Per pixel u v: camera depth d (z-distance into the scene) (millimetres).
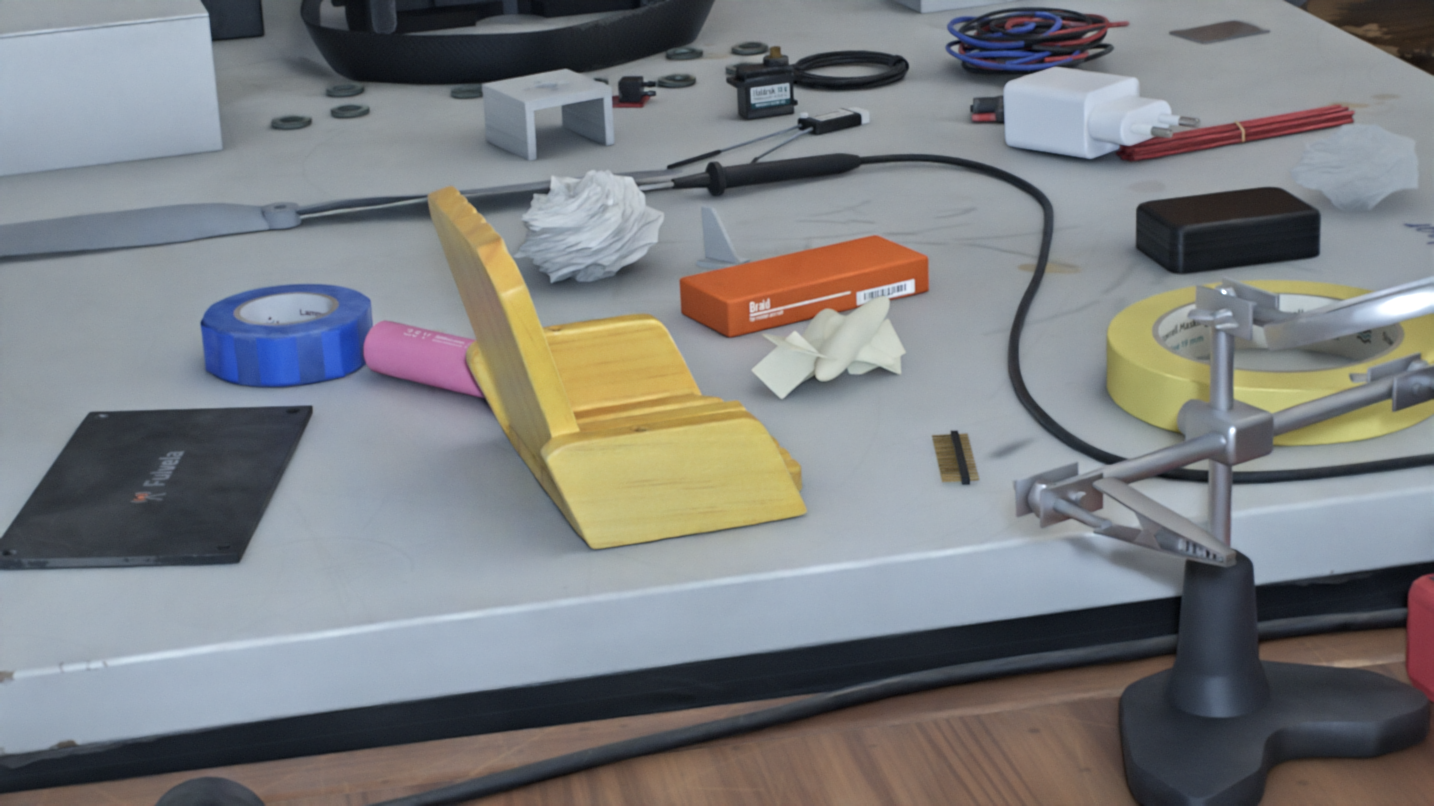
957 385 961
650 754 788
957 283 1063
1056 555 840
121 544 854
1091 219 1131
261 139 1305
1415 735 767
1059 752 776
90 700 790
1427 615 783
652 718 806
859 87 1339
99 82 1264
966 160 1204
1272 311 725
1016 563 838
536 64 1383
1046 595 844
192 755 806
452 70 1381
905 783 764
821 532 849
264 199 1212
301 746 812
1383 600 874
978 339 1004
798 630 830
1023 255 1092
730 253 1092
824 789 763
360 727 814
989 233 1120
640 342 930
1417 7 2460
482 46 1376
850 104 1316
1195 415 748
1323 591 869
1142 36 1415
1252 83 1319
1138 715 768
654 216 1094
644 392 936
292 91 1388
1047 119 1212
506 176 1228
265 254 1137
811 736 792
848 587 829
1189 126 1195
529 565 835
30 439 952
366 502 887
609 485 837
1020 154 1224
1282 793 749
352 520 874
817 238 1124
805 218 1150
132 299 1090
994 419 930
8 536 864
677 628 821
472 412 958
